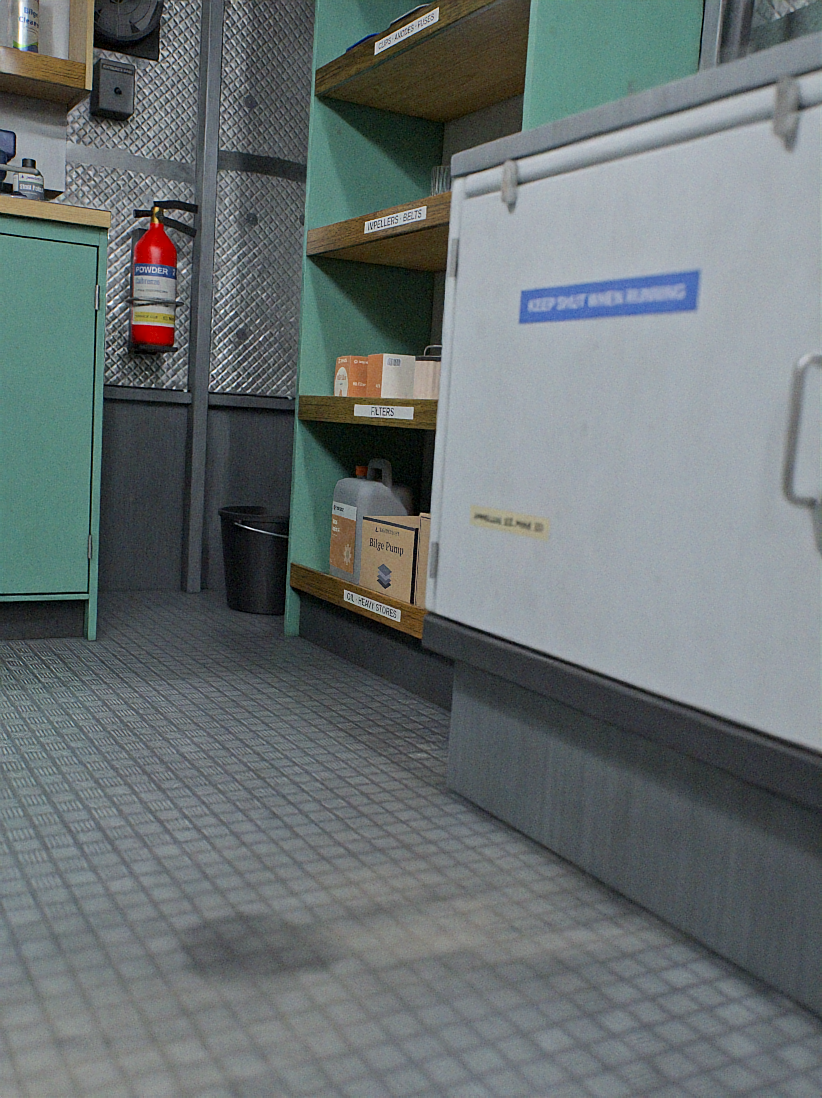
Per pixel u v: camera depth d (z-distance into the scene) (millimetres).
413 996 985
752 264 1001
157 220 2745
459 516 1436
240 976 1001
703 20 1906
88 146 2772
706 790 1109
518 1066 888
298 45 3009
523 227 1309
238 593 2775
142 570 2995
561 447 1247
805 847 1001
